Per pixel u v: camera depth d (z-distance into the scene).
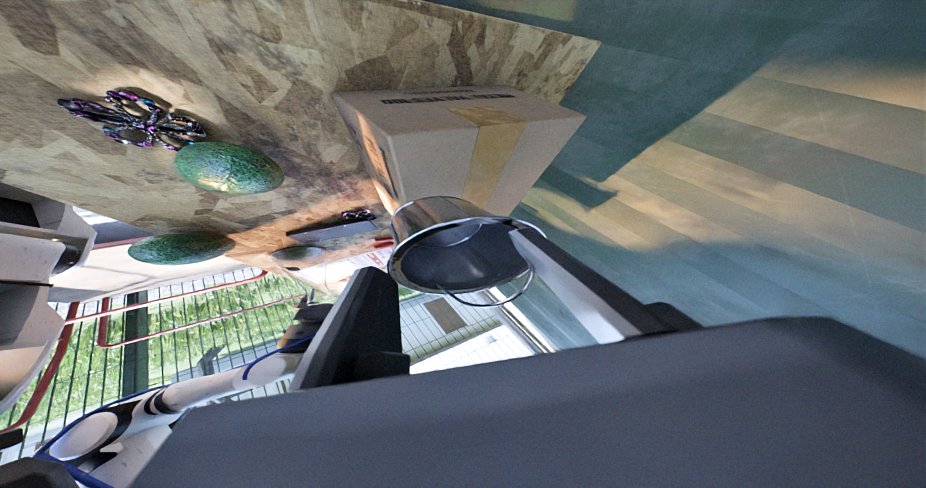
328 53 0.175
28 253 0.352
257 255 0.440
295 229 0.397
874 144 0.222
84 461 0.314
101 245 0.816
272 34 0.155
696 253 0.388
